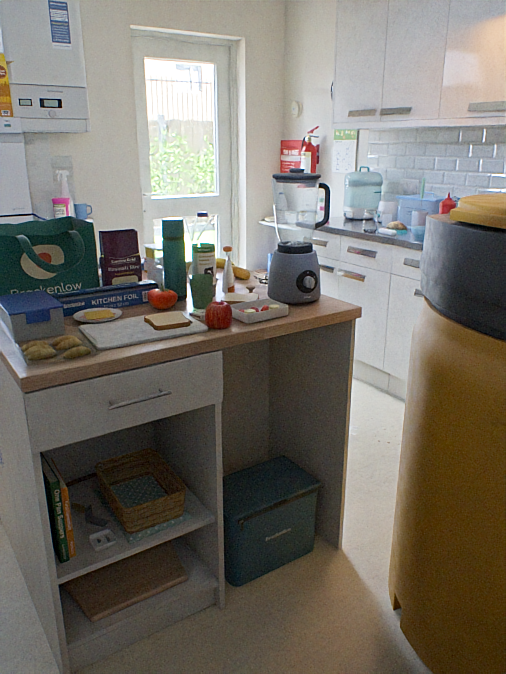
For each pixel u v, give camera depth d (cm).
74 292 165.9
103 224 390.9
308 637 167.5
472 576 137.7
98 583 169.0
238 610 177.1
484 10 261.6
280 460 206.9
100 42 358.1
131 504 171.2
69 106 327.1
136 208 400.9
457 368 131.9
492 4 257.9
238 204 458.5
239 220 461.5
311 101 417.0
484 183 311.6
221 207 456.2
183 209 438.2
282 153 447.0
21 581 188.8
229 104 435.6
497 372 123.0
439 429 140.0
